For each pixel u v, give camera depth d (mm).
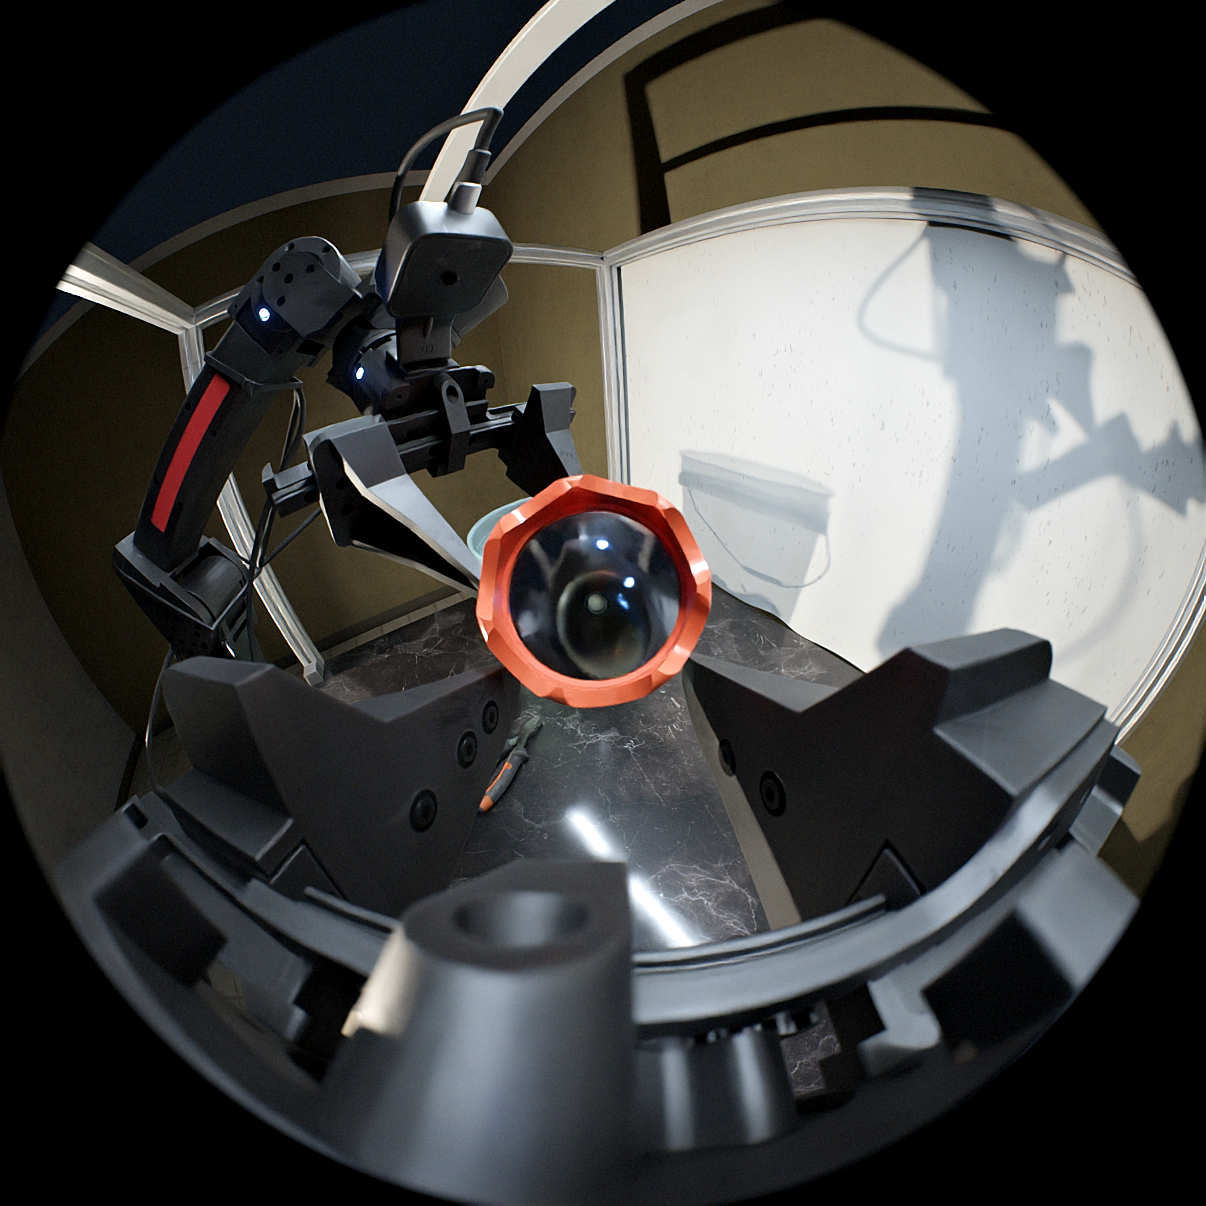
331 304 109
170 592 127
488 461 2054
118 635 786
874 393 382
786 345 463
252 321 96
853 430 438
